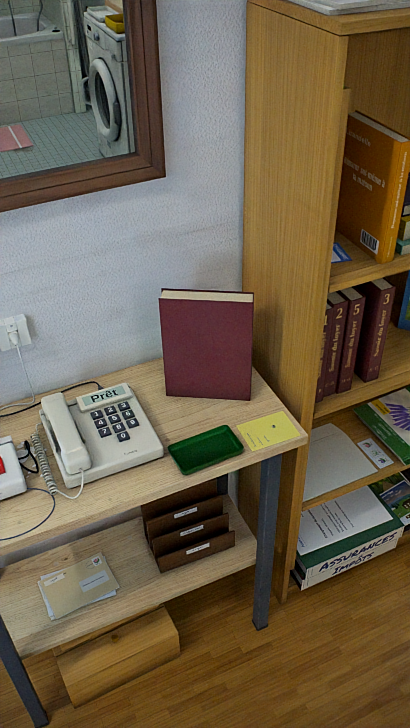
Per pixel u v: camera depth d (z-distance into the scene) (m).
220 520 1.606
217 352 1.269
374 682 1.651
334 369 1.366
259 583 1.622
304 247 1.132
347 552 1.746
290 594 1.846
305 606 1.821
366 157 1.162
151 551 1.623
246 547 1.628
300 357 1.269
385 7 0.919
